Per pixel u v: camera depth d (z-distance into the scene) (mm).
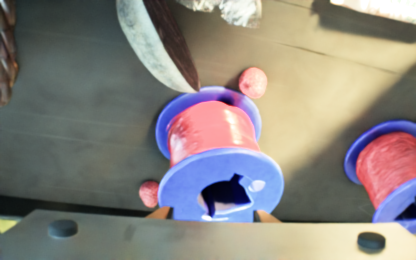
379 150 361
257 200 289
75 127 323
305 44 301
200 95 314
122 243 70
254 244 73
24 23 258
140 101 316
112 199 387
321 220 460
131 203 394
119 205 394
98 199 385
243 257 67
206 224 83
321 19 288
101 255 64
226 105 312
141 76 301
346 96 340
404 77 334
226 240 74
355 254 68
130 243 71
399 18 277
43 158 341
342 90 335
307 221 458
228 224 84
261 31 289
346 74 324
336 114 352
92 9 260
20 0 247
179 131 305
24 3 249
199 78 309
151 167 365
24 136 322
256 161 262
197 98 315
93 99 308
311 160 388
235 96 319
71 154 342
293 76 319
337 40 301
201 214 292
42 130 321
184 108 320
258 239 75
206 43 290
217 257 66
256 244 73
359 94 340
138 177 371
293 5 278
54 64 283
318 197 429
